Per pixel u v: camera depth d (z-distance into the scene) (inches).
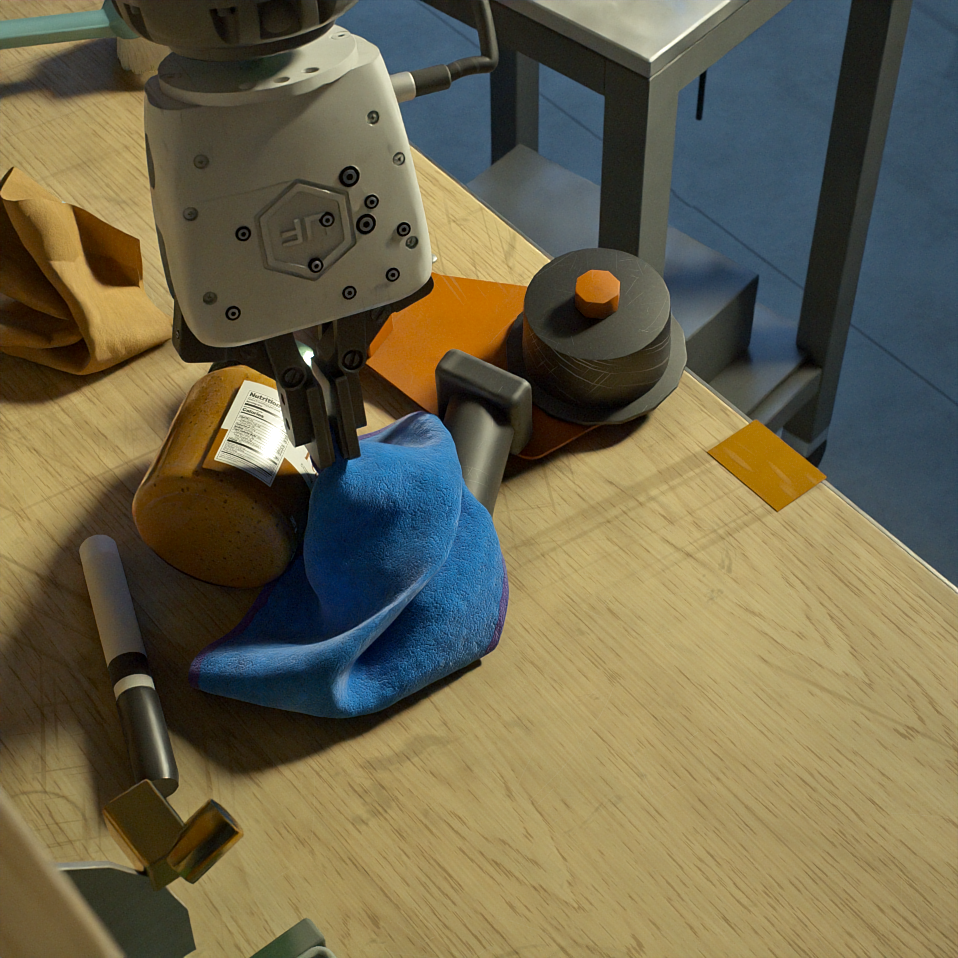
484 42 28.29
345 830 29.50
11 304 36.39
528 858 29.13
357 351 29.39
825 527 33.35
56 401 35.64
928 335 85.66
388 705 30.58
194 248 26.86
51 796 29.98
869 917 28.38
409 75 27.86
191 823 22.05
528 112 77.40
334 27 27.59
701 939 28.19
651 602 32.32
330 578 31.08
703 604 32.28
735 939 28.18
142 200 39.39
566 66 51.82
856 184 65.84
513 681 31.29
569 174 74.29
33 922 8.83
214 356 28.70
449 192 39.41
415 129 95.88
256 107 26.18
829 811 29.59
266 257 27.29
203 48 25.22
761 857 29.07
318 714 30.29
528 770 30.16
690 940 28.18
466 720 30.80
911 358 84.73
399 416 35.25
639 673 31.36
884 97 63.45
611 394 34.27
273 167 26.64
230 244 26.99
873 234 90.17
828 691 31.07
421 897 28.72
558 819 29.57
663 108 51.23
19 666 31.65
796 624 31.97
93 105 41.50
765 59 99.23
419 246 28.24
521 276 37.70
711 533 33.30
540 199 73.34
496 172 74.43
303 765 30.29
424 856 29.18
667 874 28.91
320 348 29.78
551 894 28.72
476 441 32.61
